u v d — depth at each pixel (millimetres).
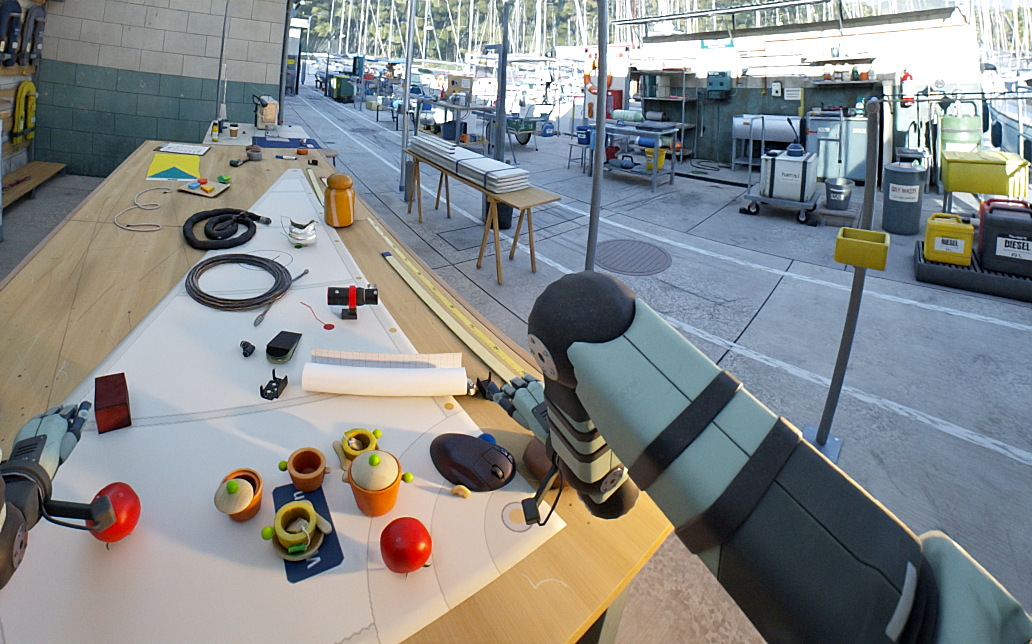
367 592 180
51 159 2439
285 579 178
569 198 3954
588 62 7903
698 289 1883
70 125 2606
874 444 570
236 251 957
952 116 2473
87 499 186
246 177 1672
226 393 434
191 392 410
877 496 423
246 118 3615
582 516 275
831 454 598
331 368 514
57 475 195
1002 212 1072
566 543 240
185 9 3414
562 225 3174
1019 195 1215
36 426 172
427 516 280
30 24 2258
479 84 16853
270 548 207
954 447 440
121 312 540
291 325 675
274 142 2517
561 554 227
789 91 4480
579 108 9191
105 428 280
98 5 2913
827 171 3437
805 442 99
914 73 3068
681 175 4658
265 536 208
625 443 140
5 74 1961
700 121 5630
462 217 3353
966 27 2596
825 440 642
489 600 179
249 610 141
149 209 1071
